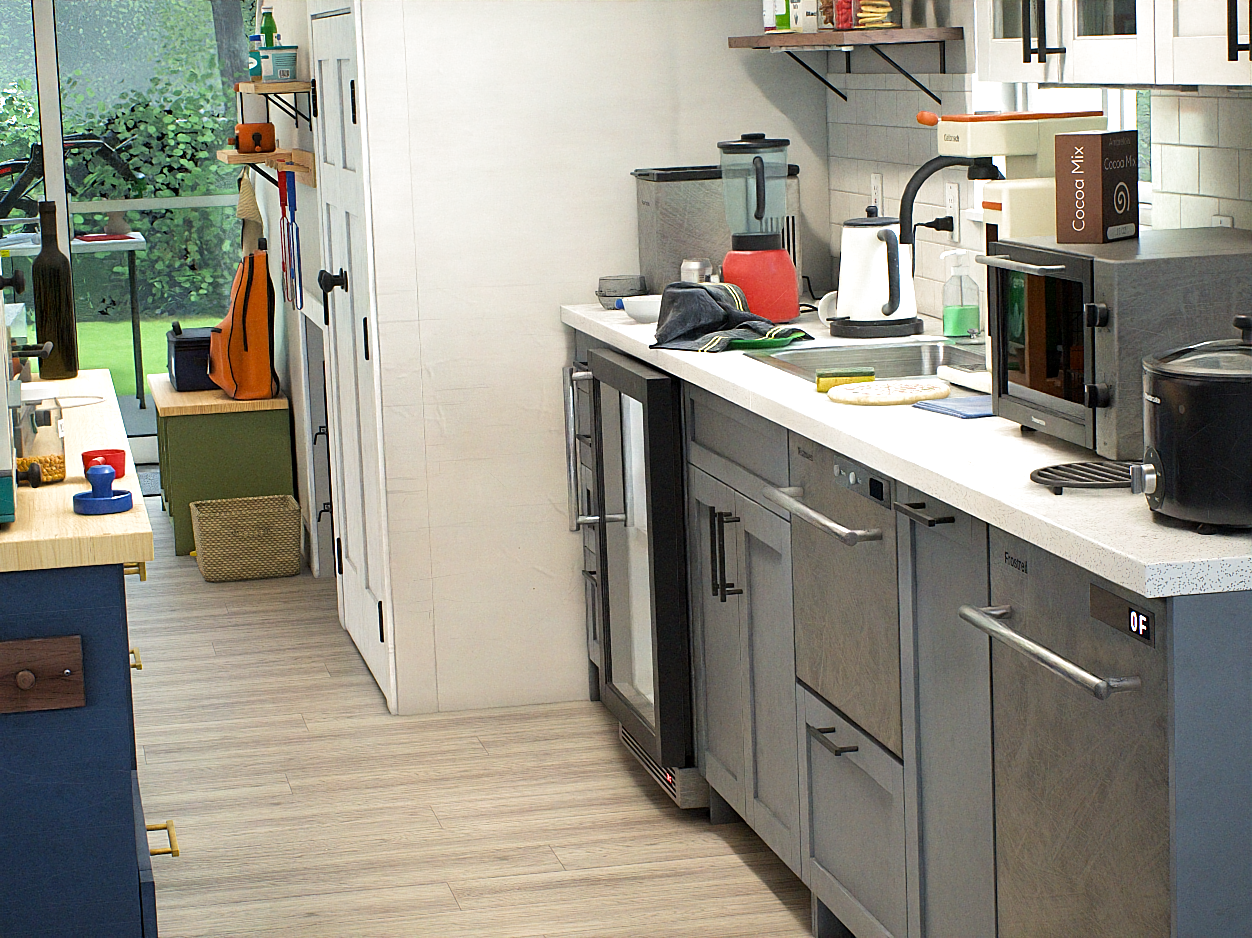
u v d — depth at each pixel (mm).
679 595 5466
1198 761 3116
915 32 5539
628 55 6423
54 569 3556
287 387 8965
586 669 6596
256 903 5113
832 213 6536
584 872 5224
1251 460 3186
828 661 4503
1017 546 3575
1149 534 3249
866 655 4286
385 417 6423
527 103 6392
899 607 4107
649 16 6421
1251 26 3363
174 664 7180
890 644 4157
